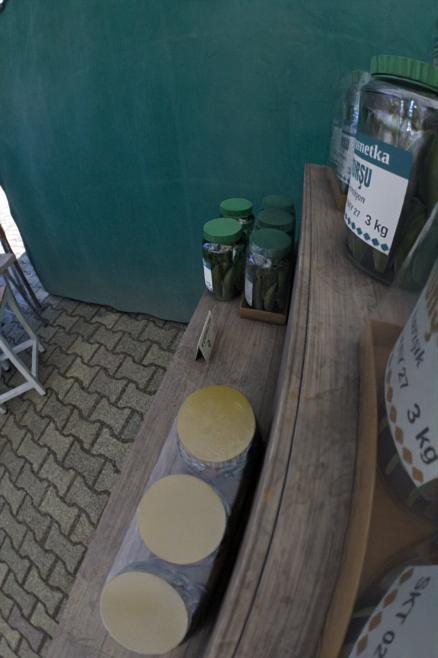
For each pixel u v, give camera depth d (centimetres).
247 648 7.1
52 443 110.2
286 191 86.7
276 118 69.2
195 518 19.2
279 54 53.4
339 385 18.4
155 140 85.2
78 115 83.2
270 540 11.9
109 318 170.1
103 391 132.0
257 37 50.6
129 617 12.4
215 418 25.9
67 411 123.4
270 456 15.5
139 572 15.6
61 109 82.3
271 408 43.9
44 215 132.3
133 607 13.1
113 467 104.2
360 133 20.3
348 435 15.6
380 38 36.7
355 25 36.8
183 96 71.8
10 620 39.2
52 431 114.8
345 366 19.4
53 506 87.8
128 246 130.1
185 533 18.3
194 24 51.2
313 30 43.4
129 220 119.0
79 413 123.1
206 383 48.2
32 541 73.5
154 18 49.3
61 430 116.0
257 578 10.3
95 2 43.0
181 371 50.3
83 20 49.4
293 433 16.5
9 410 122.0
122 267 141.3
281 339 53.9
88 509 89.3
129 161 96.7
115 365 143.5
